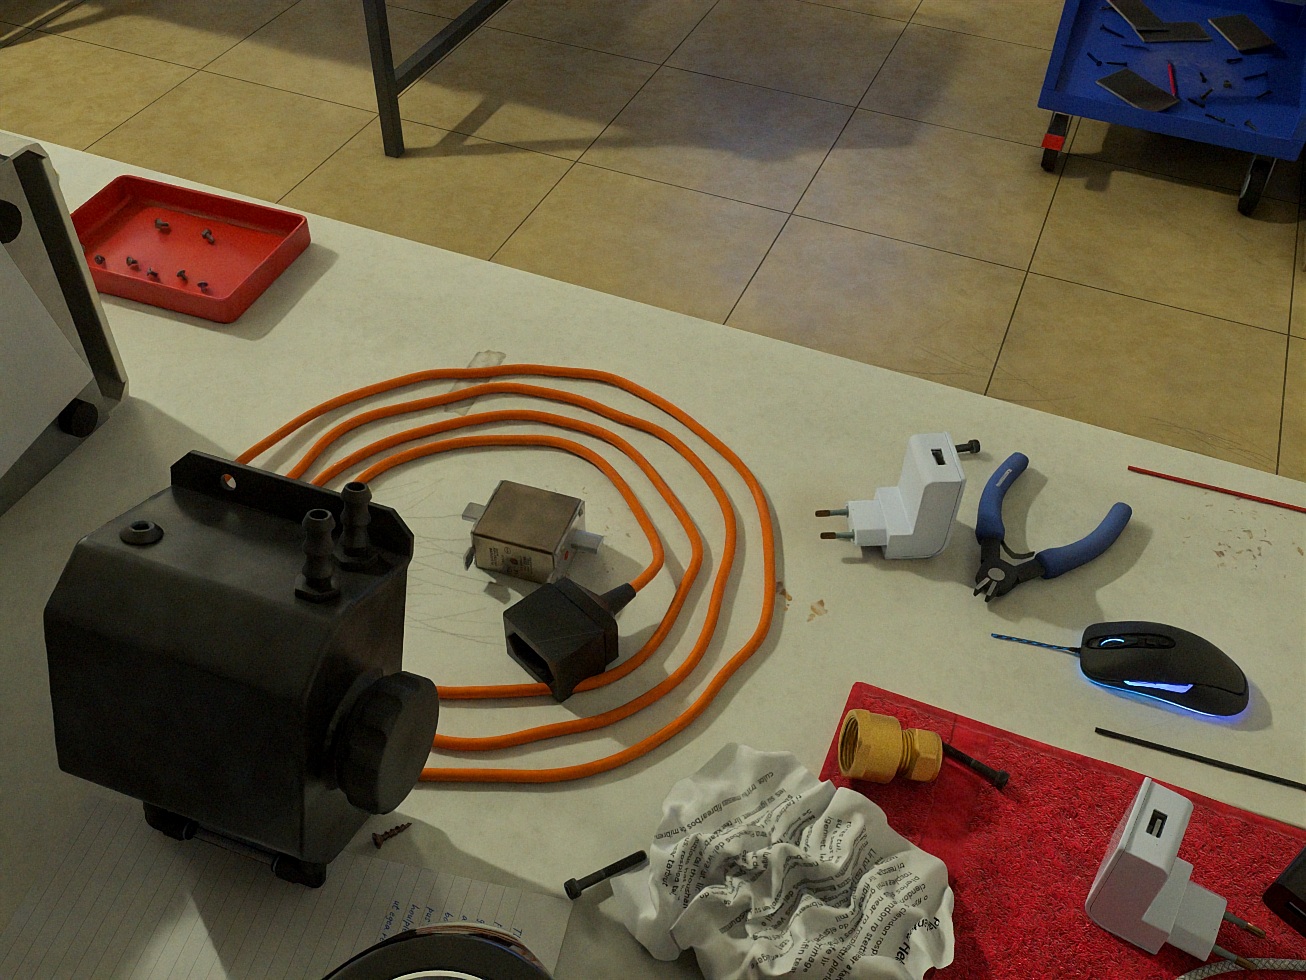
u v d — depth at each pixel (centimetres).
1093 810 59.1
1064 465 76.4
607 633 62.6
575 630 62.2
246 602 47.7
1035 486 75.0
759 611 67.7
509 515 68.2
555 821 58.5
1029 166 250.6
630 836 58.0
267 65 272.0
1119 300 219.6
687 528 71.1
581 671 62.8
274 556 50.5
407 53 277.6
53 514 71.3
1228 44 261.5
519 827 58.2
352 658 49.2
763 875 55.4
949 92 271.5
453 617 66.8
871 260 226.2
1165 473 76.1
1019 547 71.5
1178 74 251.4
